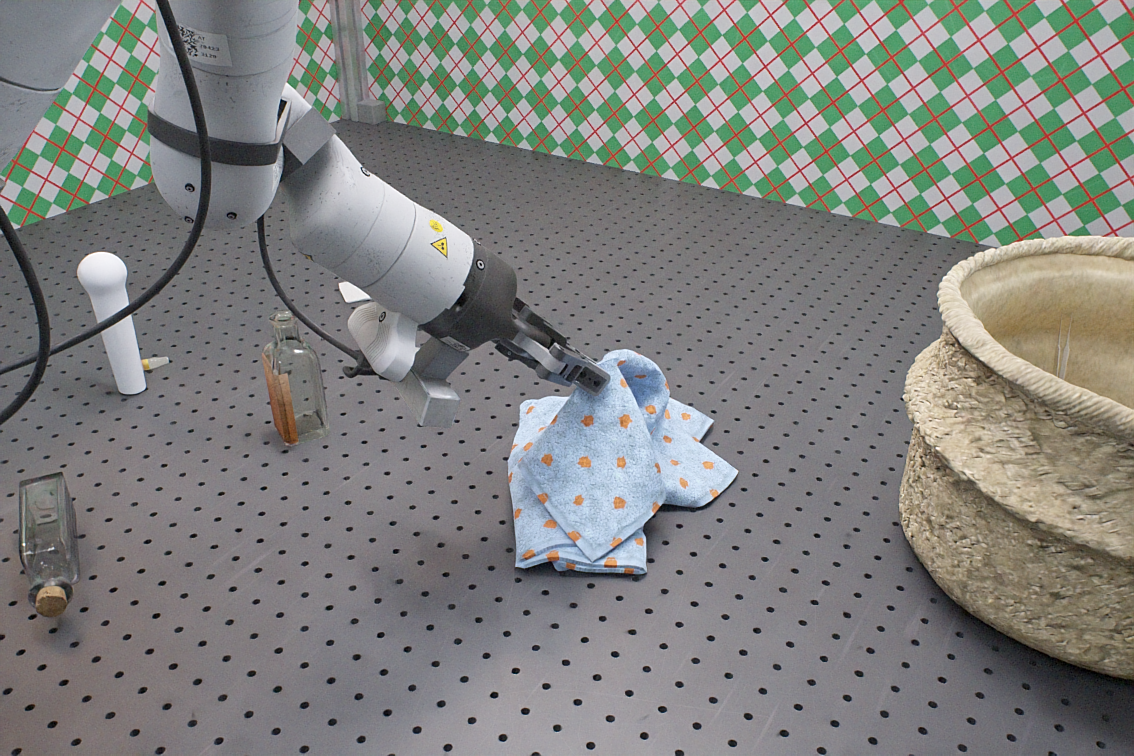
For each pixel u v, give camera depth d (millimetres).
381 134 1736
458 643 696
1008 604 657
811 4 1309
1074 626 631
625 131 1550
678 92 1471
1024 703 646
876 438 917
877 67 1299
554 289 1190
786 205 1446
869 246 1315
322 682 658
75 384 989
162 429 920
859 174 1376
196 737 618
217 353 1046
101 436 909
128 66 1423
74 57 376
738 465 878
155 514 814
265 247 675
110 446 895
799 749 614
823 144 1385
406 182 1519
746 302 1164
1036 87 1206
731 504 832
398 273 637
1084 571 611
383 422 933
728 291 1190
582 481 776
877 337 1090
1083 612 623
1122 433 557
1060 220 1258
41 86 371
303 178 624
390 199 629
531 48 1577
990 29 1205
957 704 646
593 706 642
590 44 1516
